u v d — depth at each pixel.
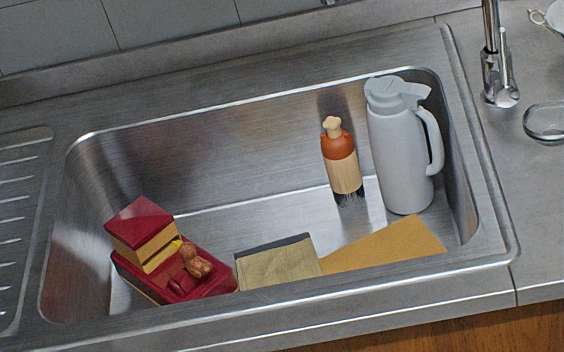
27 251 1.383
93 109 1.590
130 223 1.491
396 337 1.211
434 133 1.429
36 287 1.317
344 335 1.180
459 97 1.413
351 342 1.213
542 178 1.264
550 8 1.430
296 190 1.624
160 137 1.554
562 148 1.296
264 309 1.203
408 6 1.563
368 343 1.216
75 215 1.497
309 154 1.583
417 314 1.162
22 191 1.485
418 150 1.456
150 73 1.622
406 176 1.475
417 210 1.524
